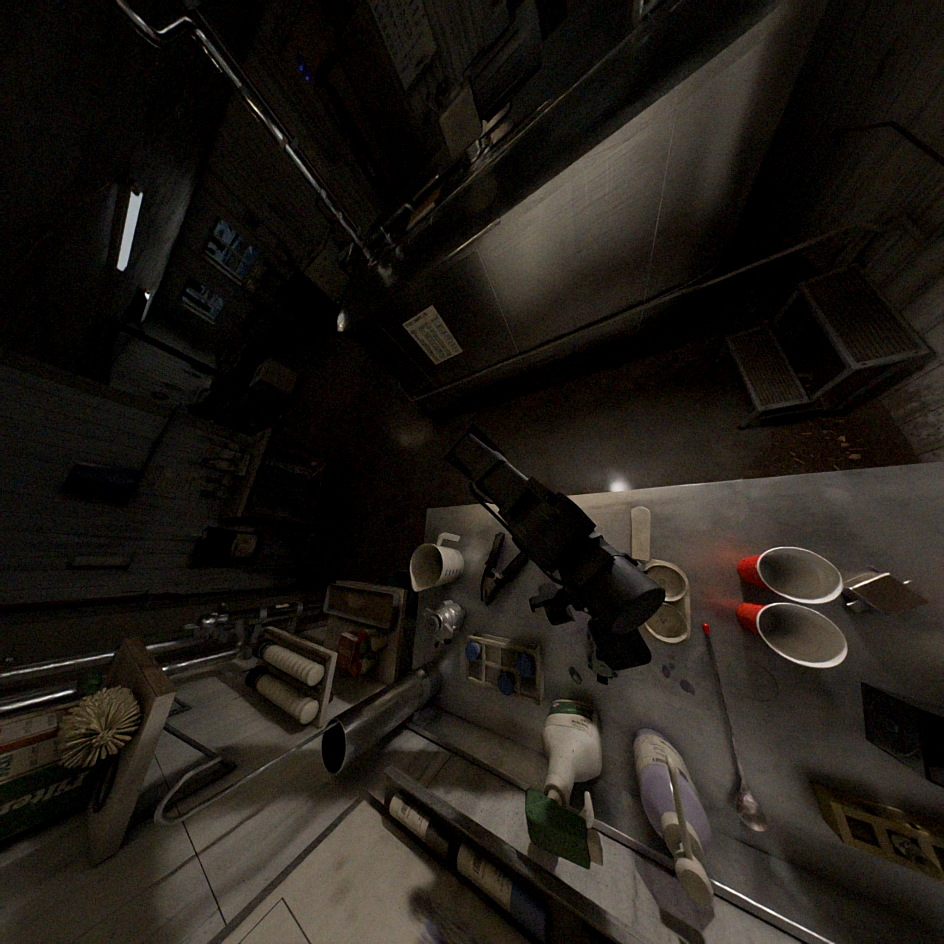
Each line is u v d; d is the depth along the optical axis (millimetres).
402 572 1740
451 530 792
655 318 1150
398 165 4990
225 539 2000
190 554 2065
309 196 3936
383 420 2864
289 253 4622
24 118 1051
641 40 680
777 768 355
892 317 770
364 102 4306
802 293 913
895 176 760
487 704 579
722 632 422
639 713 444
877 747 321
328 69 3705
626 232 843
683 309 1132
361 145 4067
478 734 544
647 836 354
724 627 423
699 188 744
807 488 423
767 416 1061
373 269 1303
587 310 1110
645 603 201
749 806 356
